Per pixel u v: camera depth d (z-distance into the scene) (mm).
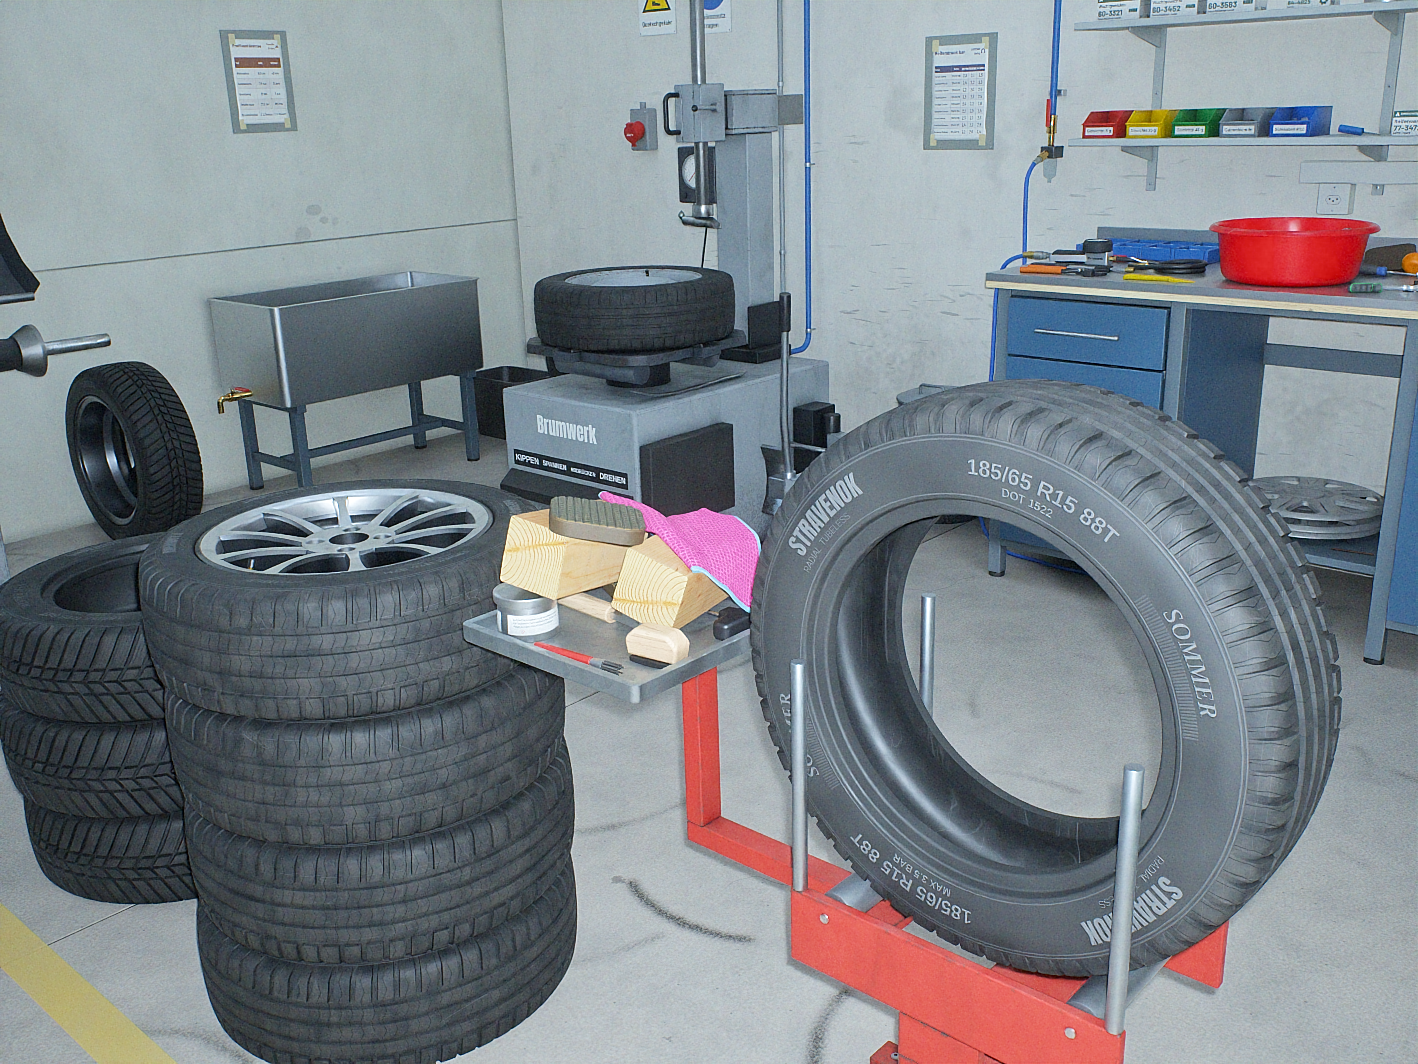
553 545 1649
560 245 5836
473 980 1985
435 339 5170
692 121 4051
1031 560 4082
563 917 2144
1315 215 3726
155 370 4349
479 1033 2020
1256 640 1131
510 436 4108
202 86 4801
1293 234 3165
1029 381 1334
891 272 4717
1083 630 3554
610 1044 2046
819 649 1476
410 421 5753
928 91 4437
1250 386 3828
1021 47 4183
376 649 1777
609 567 1754
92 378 4294
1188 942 1257
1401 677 3213
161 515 4281
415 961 1953
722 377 4060
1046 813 1497
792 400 4233
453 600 1818
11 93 4336
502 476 5225
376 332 4964
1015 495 1240
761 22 4824
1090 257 3774
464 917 1951
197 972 2251
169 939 2344
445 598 1810
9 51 4308
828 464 1387
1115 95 4021
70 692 2299
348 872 1869
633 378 3853
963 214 4467
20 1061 2051
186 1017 2139
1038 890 1355
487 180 5820
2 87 4312
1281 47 3677
